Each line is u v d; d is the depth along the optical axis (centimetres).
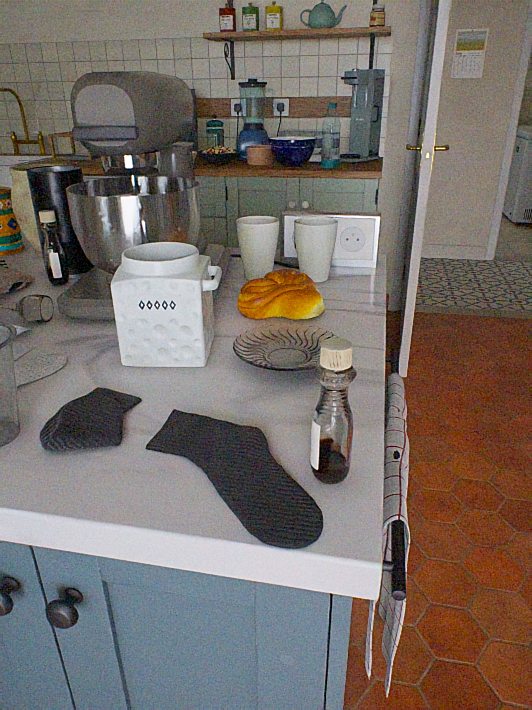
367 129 276.4
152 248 74.6
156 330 69.7
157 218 80.0
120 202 77.7
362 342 78.1
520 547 162.8
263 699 57.5
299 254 101.2
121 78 72.8
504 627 138.7
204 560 45.1
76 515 46.8
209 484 50.3
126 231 79.5
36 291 100.1
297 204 264.5
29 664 63.9
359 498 48.3
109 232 79.8
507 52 373.2
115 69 308.7
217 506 47.6
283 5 279.4
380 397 64.1
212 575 50.8
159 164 84.5
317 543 43.6
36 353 76.2
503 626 139.0
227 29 274.9
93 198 78.2
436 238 436.4
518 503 180.0
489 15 366.3
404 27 272.9
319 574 43.1
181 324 69.0
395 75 282.8
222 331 82.3
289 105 295.4
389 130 294.6
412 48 276.1
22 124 333.8
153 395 65.2
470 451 206.1
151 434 57.8
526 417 226.9
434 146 216.4
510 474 193.6
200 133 314.5
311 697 55.7
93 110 73.2
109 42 303.2
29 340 80.2
